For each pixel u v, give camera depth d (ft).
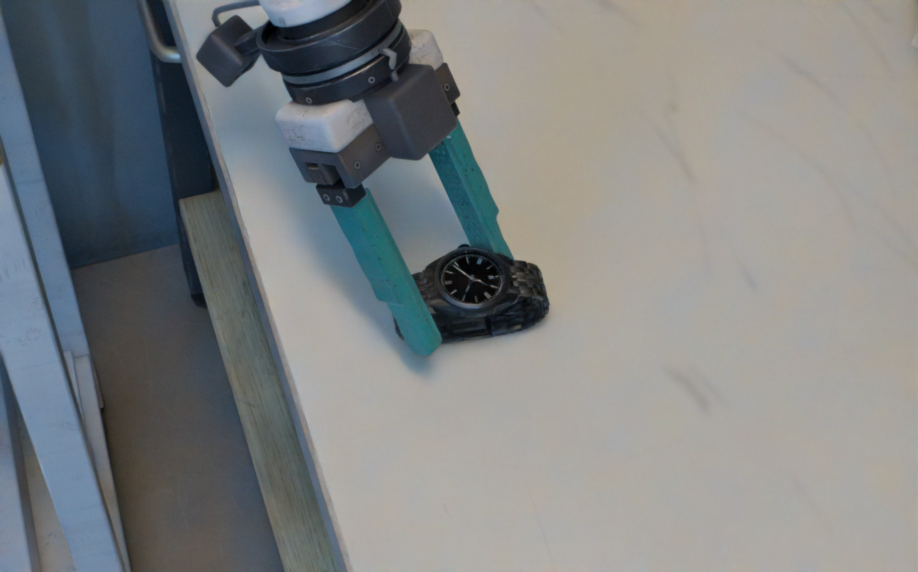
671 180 3.190
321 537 5.086
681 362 2.968
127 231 6.349
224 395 6.157
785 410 2.926
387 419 2.870
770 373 2.966
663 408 2.914
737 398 2.933
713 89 3.322
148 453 6.008
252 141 3.183
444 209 3.122
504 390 2.915
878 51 3.403
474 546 2.749
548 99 3.283
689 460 2.860
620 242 3.104
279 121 2.626
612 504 2.806
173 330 6.297
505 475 2.824
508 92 3.287
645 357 2.969
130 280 6.409
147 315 6.327
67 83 5.585
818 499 2.833
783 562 2.766
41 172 4.856
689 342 2.992
